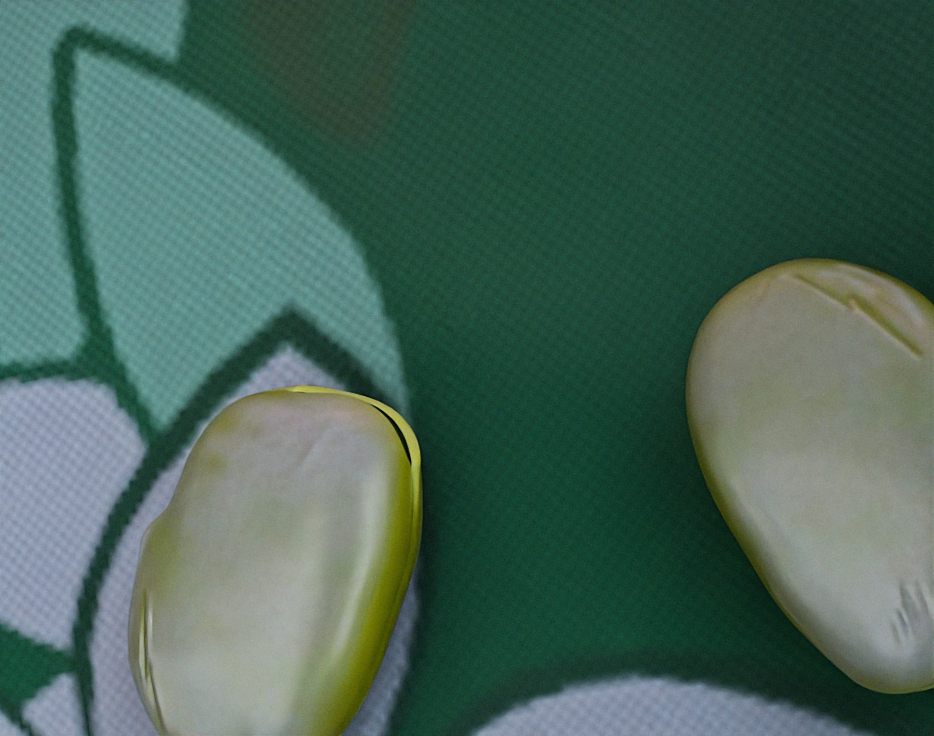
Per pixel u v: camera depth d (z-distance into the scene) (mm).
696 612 155
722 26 155
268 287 169
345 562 155
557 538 159
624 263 157
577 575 158
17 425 177
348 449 155
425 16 165
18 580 177
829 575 140
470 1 163
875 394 139
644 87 157
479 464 162
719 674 154
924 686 140
